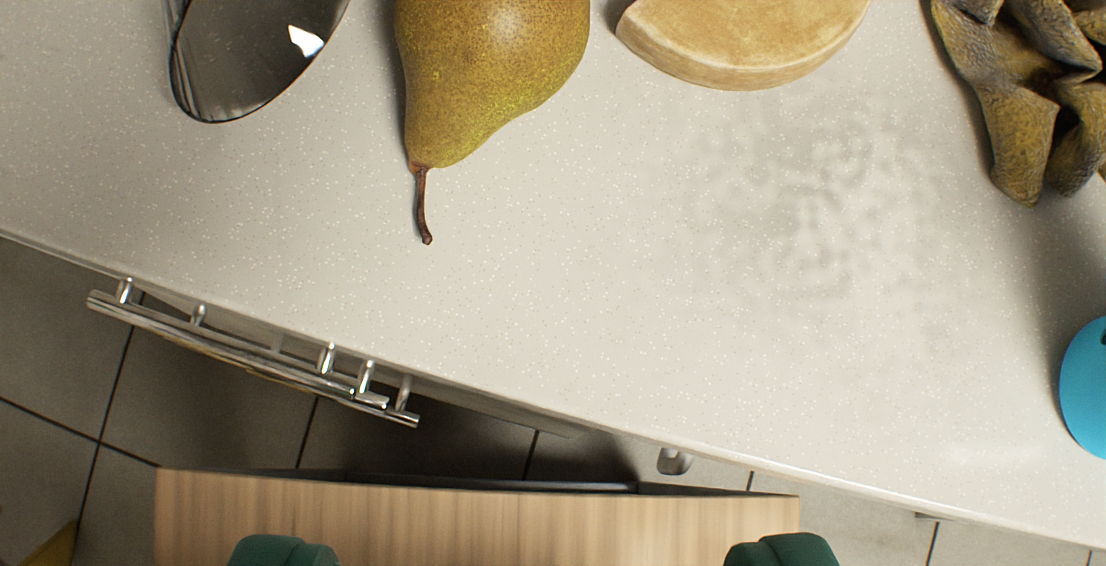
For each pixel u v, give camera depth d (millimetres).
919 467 376
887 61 414
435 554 533
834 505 1247
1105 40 376
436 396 1050
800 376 380
